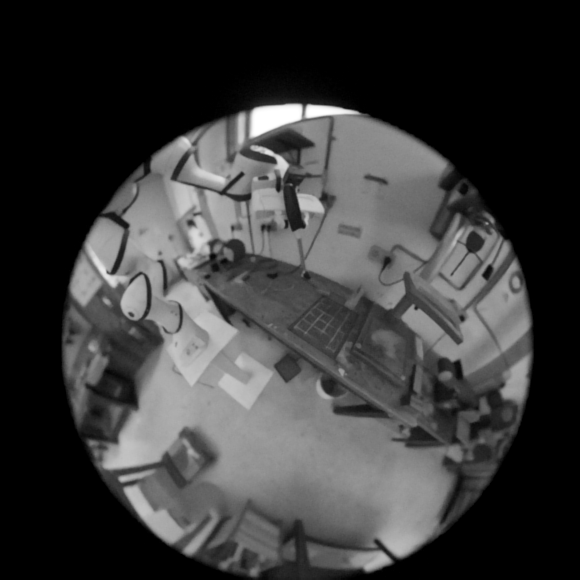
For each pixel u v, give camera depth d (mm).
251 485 619
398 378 336
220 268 740
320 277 688
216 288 589
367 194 255
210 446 755
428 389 500
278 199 170
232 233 826
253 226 729
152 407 780
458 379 281
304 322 474
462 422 238
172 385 985
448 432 325
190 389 1008
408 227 263
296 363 1221
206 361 433
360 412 585
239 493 552
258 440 862
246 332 1451
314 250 660
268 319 475
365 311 551
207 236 1152
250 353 1306
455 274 226
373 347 391
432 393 484
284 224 200
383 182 171
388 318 467
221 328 526
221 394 1040
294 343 424
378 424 961
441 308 165
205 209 741
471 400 234
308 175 270
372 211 309
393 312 444
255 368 1208
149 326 987
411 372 387
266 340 1409
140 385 859
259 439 868
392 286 518
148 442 540
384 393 342
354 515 431
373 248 419
